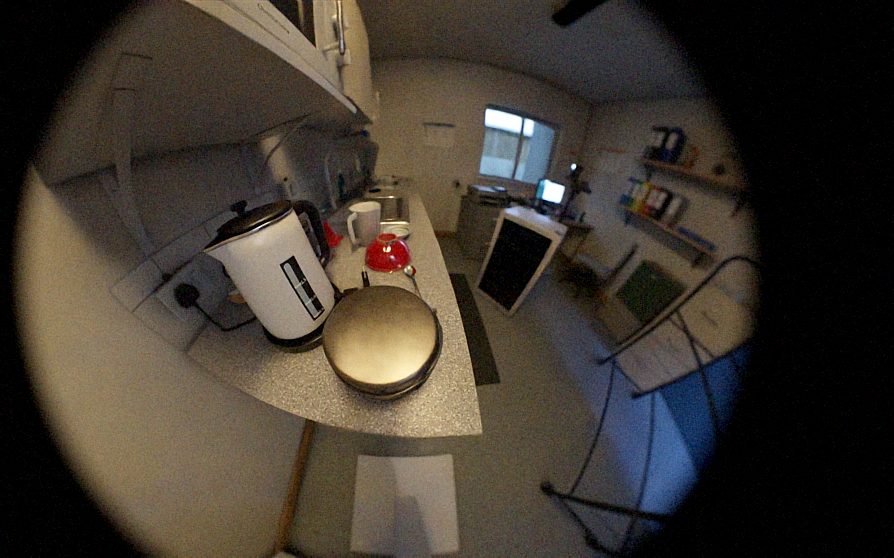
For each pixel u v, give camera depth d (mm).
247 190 387
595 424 362
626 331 616
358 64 385
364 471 495
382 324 171
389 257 383
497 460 457
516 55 579
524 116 1191
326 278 273
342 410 170
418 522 206
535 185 1744
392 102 1339
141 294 120
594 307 1079
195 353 202
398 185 1466
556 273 1616
